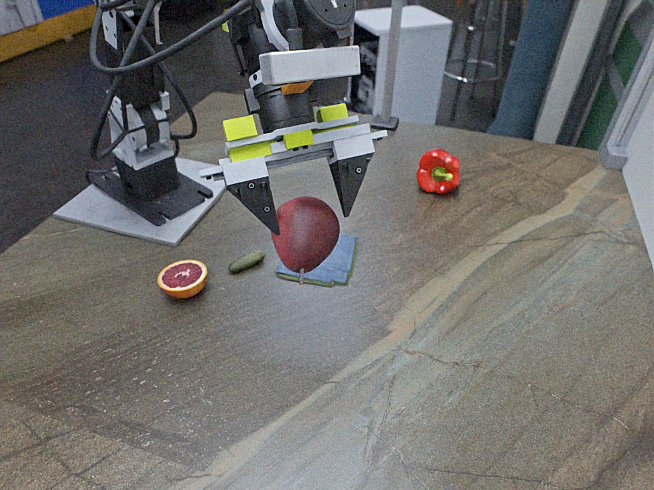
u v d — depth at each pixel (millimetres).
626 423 556
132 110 721
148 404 560
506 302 702
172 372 595
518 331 660
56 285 707
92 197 866
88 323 653
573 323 674
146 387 578
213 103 1223
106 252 767
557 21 1898
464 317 678
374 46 2543
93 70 3407
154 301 687
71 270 733
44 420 542
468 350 633
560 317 682
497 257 781
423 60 2406
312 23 398
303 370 602
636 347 643
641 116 964
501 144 1087
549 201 912
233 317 667
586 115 2076
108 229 805
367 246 794
